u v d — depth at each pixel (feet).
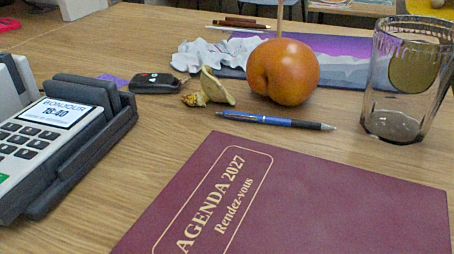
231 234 0.815
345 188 0.933
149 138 1.232
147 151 1.171
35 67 1.741
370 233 0.811
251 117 1.281
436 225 0.827
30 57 1.846
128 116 1.231
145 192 1.013
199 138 1.228
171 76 1.530
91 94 1.127
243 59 1.688
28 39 2.070
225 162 1.029
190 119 1.329
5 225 0.848
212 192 0.928
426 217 0.847
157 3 7.099
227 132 1.255
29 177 0.891
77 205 0.975
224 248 0.784
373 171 1.072
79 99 1.159
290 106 1.368
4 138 0.993
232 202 0.898
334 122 1.298
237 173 0.989
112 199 0.992
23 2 2.758
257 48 1.336
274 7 7.915
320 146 1.180
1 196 0.821
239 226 0.834
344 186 0.939
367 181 0.954
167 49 1.912
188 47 1.834
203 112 1.369
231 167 1.010
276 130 1.261
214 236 0.811
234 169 1.003
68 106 1.132
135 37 2.073
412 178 1.044
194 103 1.377
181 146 1.191
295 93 1.274
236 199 0.906
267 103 1.419
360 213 0.861
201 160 1.038
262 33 2.061
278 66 1.247
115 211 0.955
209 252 0.776
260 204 0.891
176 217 0.860
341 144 1.187
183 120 1.324
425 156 1.128
